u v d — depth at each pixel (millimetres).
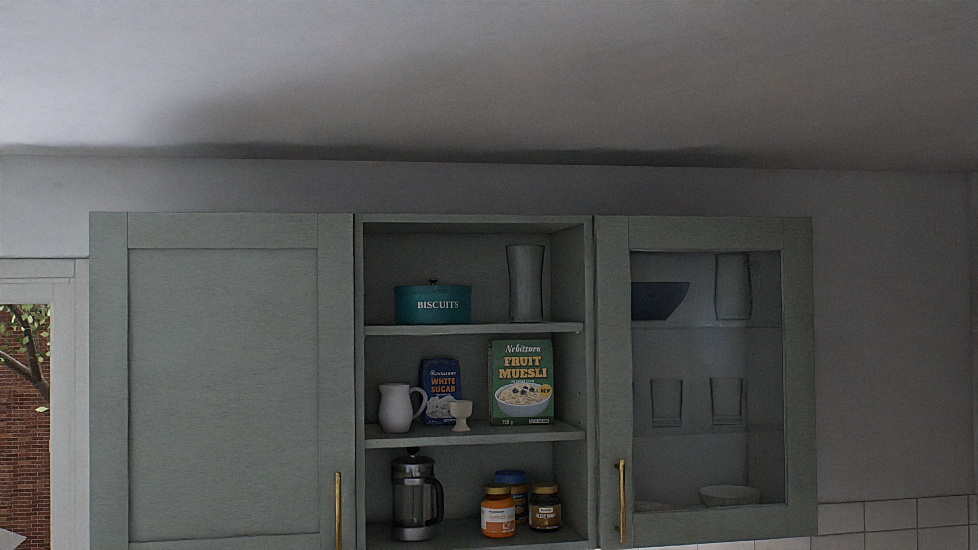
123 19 1103
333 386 1869
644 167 2341
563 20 1130
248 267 1852
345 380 1874
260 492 1843
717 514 2020
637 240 2004
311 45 1225
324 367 1867
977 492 2488
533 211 2282
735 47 1257
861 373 2442
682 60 1322
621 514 1934
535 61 1320
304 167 2178
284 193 2167
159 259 1819
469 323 2054
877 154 2190
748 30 1179
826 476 2413
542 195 2288
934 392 2482
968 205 2518
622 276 1995
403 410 1996
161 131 1806
